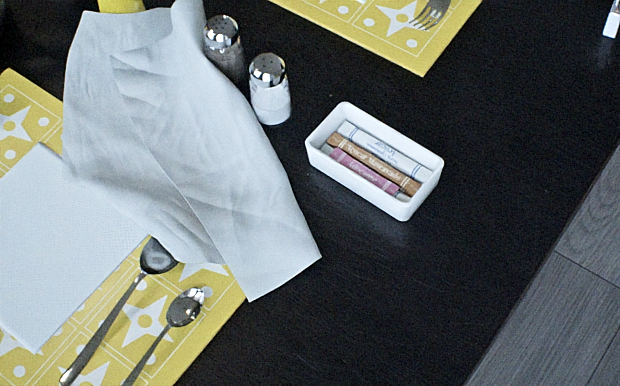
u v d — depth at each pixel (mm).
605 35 1000
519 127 941
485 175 913
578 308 1641
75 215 900
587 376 1575
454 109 956
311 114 959
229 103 929
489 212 892
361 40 1001
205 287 857
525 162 920
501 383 1576
